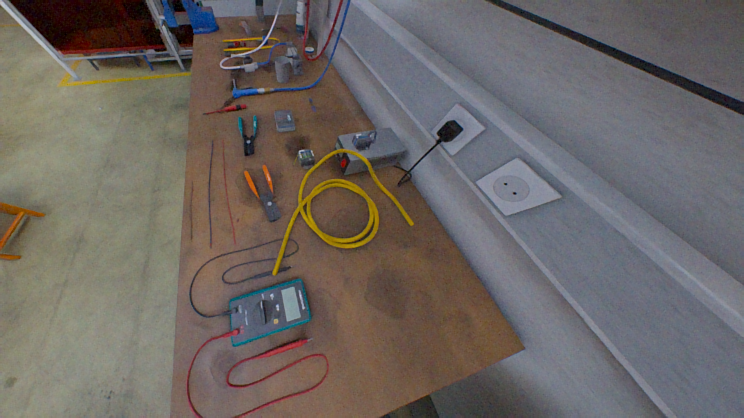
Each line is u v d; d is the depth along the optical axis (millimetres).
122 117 1979
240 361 363
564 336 350
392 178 616
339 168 627
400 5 551
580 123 288
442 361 379
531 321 395
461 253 517
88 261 1245
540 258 324
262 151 651
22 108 1981
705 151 211
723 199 207
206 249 472
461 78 412
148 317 1103
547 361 382
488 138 363
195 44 1039
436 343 394
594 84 270
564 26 285
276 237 496
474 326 413
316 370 363
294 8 1365
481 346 395
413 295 439
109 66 2475
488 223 438
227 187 569
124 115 1997
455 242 528
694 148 216
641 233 232
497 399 498
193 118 723
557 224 297
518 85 345
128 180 1582
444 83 424
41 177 1559
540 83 319
